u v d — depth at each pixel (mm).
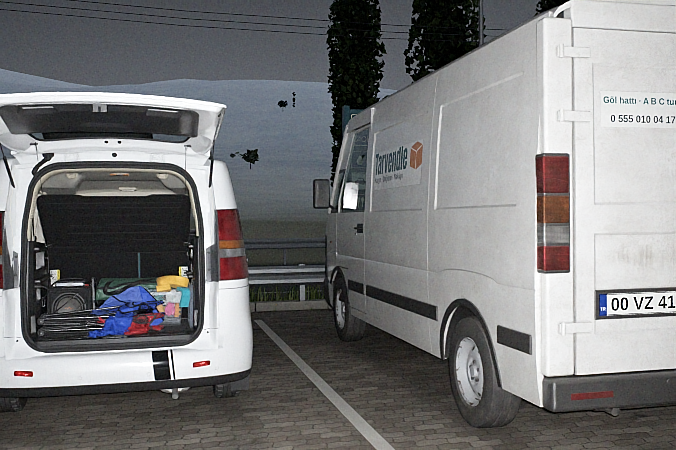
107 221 4956
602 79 3731
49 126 3877
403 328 5759
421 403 5164
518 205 3867
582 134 3690
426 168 5240
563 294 3677
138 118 3838
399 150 5895
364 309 6852
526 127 3821
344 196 10338
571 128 3682
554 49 3653
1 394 4413
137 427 4635
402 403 5169
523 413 4873
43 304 4962
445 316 4855
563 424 4604
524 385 3854
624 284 3764
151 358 4538
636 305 3758
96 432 4535
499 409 4289
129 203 4857
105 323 4716
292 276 10549
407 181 5654
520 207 3845
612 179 3743
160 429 4586
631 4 3760
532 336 3735
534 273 3700
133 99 3633
